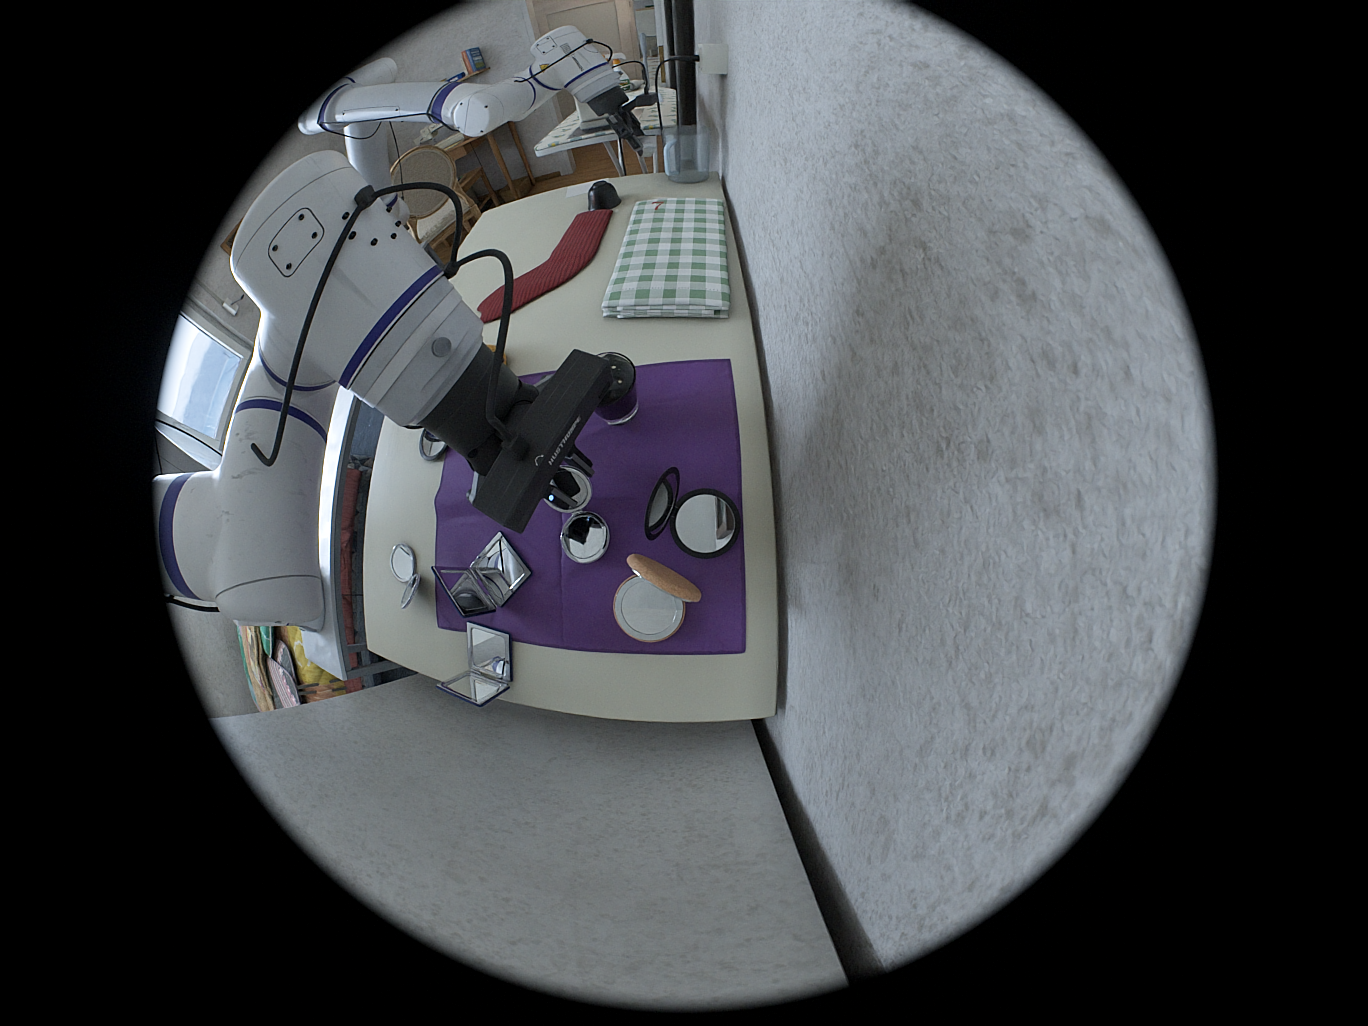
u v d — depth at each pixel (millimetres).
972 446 78
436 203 903
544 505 333
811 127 117
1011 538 60
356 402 571
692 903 75
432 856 60
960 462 85
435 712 278
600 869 103
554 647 297
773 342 331
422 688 333
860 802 102
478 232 491
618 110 321
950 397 87
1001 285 50
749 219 355
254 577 56
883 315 121
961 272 65
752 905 69
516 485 170
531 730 307
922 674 93
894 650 118
